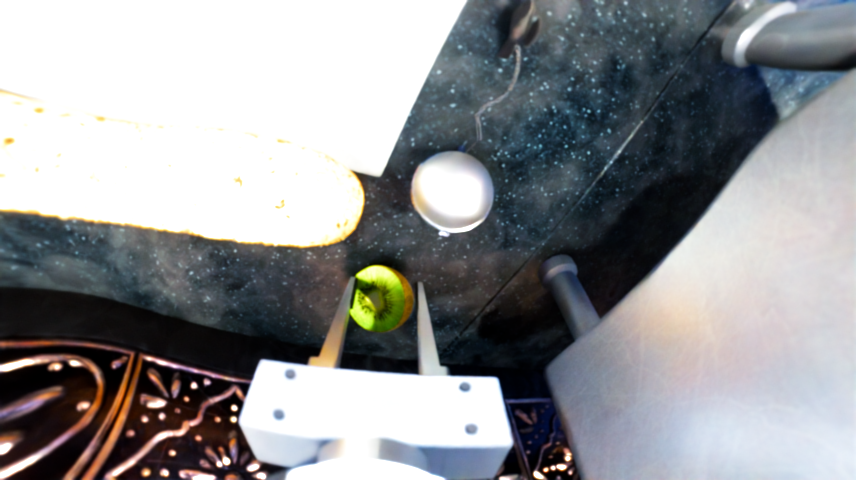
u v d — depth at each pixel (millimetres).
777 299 139
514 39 183
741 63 203
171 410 238
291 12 156
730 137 274
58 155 130
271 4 149
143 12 133
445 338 400
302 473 115
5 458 179
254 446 154
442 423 165
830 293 123
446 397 180
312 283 301
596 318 295
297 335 346
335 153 225
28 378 201
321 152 210
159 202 155
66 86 146
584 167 272
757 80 232
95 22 132
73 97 149
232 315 308
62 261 218
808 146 139
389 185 251
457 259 316
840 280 122
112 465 190
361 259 293
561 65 209
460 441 157
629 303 231
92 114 147
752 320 149
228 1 140
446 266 319
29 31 133
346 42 177
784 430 126
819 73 240
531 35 177
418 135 229
